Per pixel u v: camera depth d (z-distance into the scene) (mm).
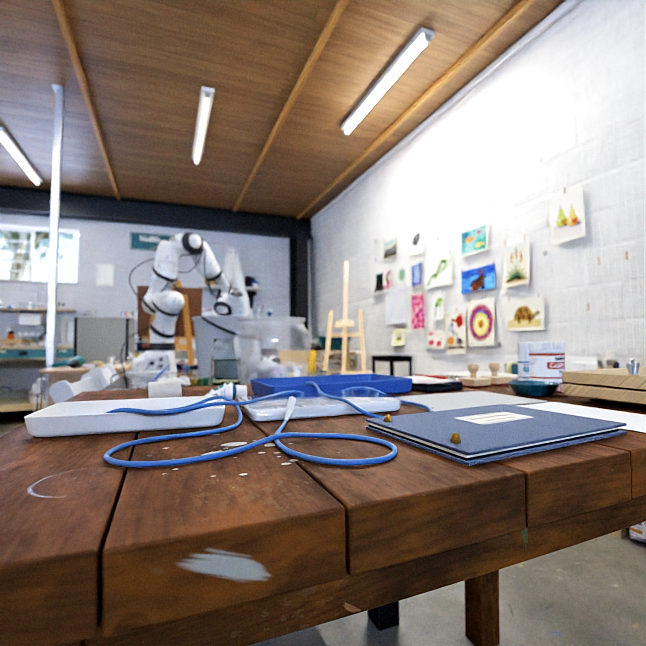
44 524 220
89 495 264
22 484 285
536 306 2444
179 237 1917
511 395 738
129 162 4243
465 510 279
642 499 463
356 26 2439
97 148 3922
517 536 384
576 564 1521
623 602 1285
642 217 1890
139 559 199
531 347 971
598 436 399
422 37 2482
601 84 2091
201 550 210
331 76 2909
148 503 251
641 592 1333
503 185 2727
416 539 262
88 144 3838
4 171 4382
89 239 5248
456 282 3168
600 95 2097
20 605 180
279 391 672
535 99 2480
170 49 2609
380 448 380
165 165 4333
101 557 207
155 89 3024
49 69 2764
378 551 251
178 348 3223
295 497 260
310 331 6390
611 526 439
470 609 1140
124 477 324
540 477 308
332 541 239
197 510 240
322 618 304
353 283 4920
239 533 218
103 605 192
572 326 2248
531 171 2514
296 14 2343
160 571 202
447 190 3282
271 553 225
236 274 5545
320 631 1188
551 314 2376
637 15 1917
